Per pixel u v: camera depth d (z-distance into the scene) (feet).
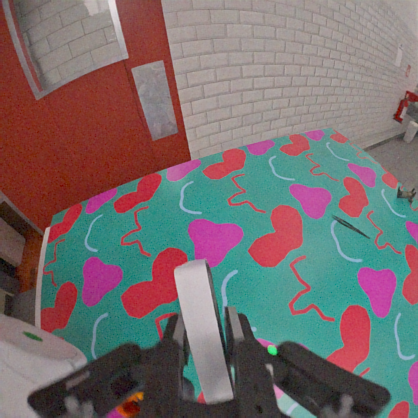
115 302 1.121
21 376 0.196
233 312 0.344
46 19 0.790
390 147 6.880
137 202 1.714
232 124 3.246
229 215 1.508
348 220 1.335
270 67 2.563
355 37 2.221
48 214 2.187
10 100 0.964
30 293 3.861
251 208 1.530
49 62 1.250
